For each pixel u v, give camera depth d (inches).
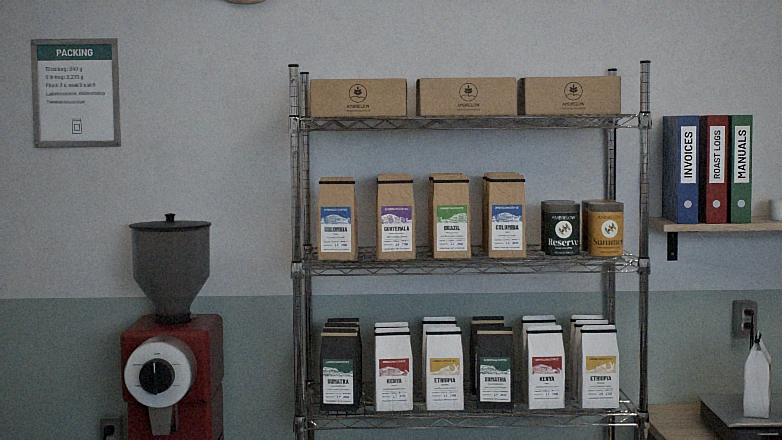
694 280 132.60
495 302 132.60
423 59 130.24
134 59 129.94
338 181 116.52
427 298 132.48
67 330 132.40
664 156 129.91
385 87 117.56
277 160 131.02
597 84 117.84
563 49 130.29
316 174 131.19
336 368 117.16
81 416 133.24
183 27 129.69
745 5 130.07
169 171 131.01
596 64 130.46
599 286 132.56
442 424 133.72
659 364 133.37
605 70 130.53
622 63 130.48
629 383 133.52
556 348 117.59
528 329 118.08
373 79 117.58
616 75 128.90
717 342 133.22
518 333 132.92
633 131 131.12
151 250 131.73
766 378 114.70
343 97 117.74
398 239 116.03
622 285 132.57
